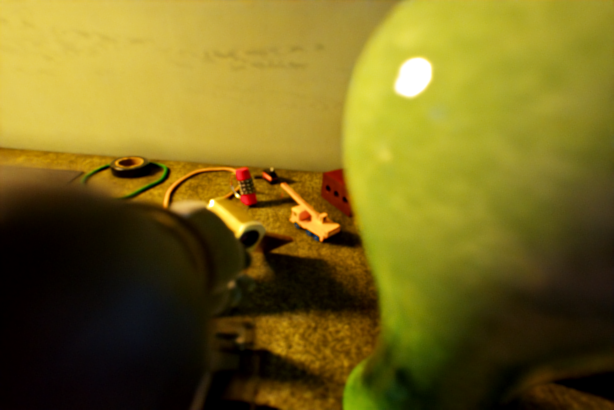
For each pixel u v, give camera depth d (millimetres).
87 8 544
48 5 547
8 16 560
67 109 634
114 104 626
